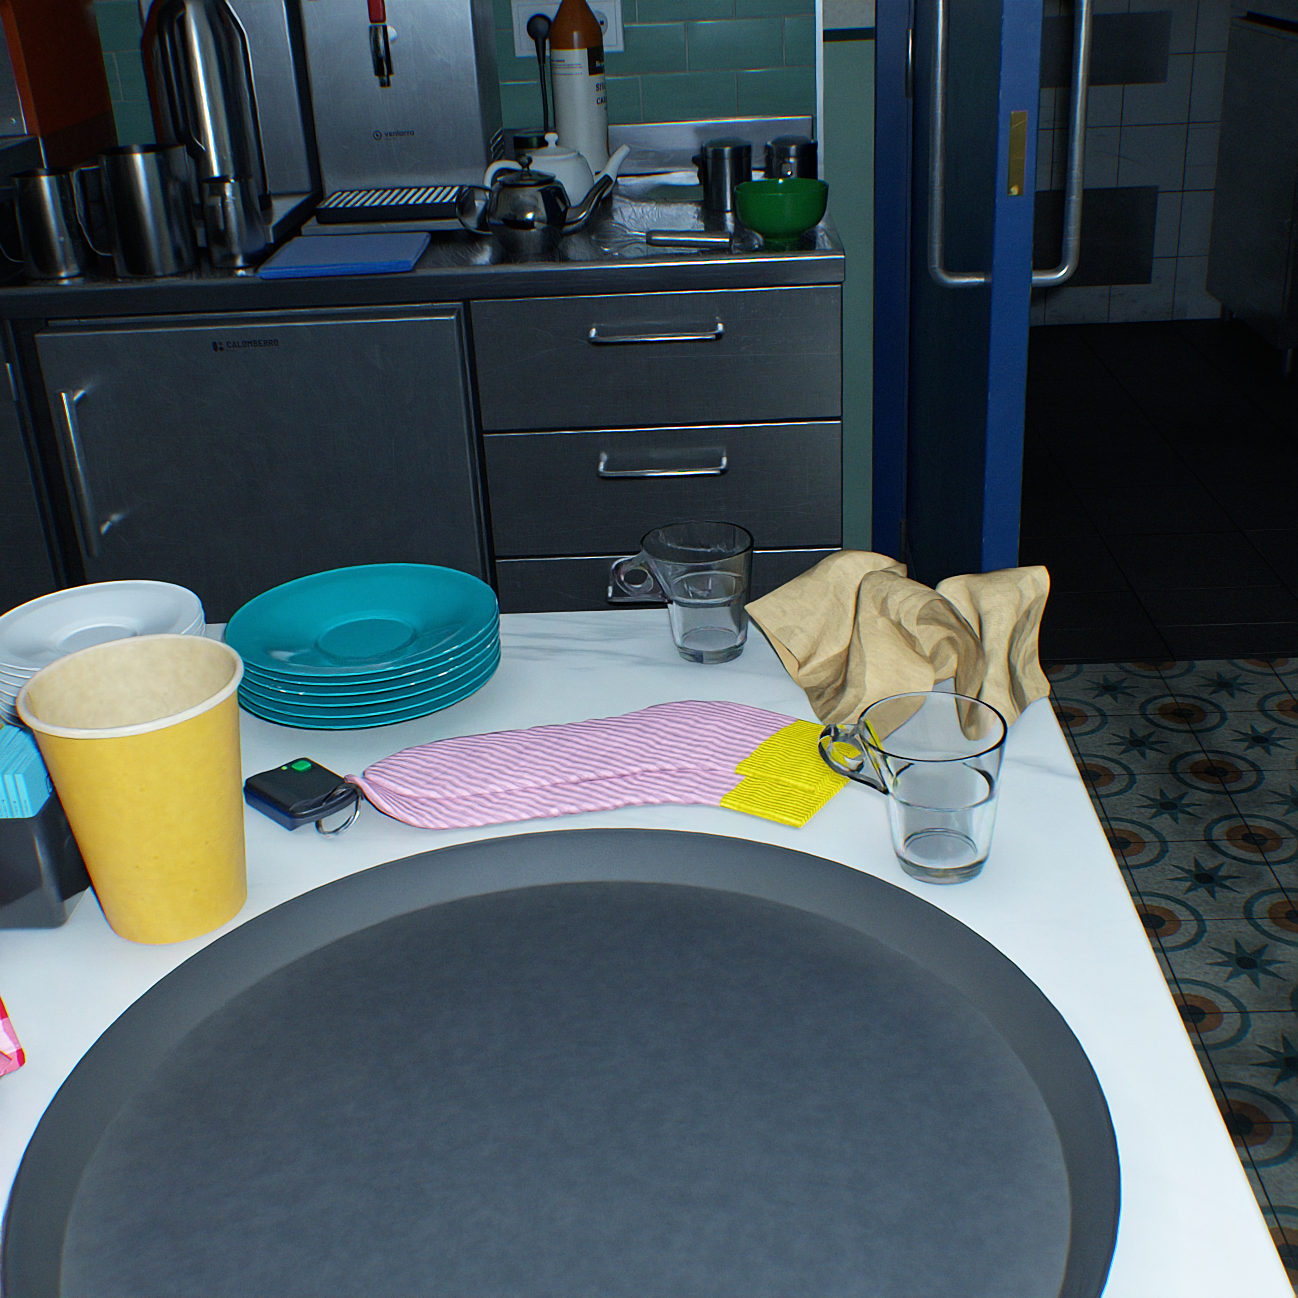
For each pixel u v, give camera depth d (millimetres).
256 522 2121
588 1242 511
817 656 870
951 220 1995
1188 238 4966
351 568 924
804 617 868
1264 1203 1730
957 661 842
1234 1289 486
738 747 791
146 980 656
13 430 2116
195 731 638
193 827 656
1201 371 4557
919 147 2419
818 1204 521
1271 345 4765
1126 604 3151
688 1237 511
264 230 2137
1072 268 1683
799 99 2528
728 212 2234
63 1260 515
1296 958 2113
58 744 629
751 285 1993
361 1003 629
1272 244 4369
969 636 796
